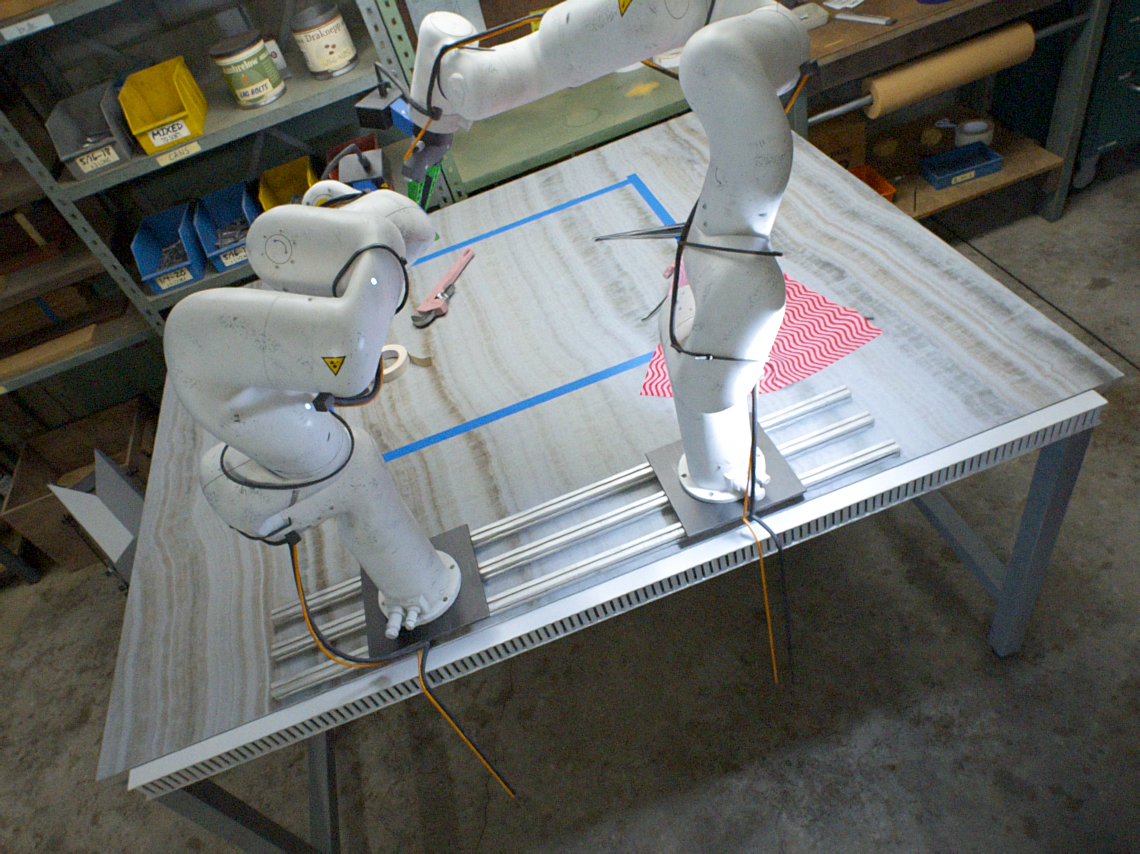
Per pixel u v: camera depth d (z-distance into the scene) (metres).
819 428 1.181
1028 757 1.557
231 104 2.001
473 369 1.505
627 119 2.125
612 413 1.321
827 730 1.693
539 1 2.277
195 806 1.214
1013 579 1.507
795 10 2.179
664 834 1.634
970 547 1.656
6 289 2.151
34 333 2.408
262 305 0.642
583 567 1.098
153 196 2.380
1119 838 1.430
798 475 1.106
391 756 1.917
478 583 1.114
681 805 1.665
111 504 2.098
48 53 2.076
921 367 1.212
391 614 1.072
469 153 2.240
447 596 1.100
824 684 1.763
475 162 2.188
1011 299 1.262
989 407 1.126
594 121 2.170
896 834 1.525
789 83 0.802
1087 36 2.210
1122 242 2.477
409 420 1.449
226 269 2.122
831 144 2.589
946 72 2.134
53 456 2.799
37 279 2.143
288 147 2.386
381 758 1.920
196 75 2.197
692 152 1.867
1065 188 2.540
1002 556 1.861
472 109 0.954
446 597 1.102
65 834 2.004
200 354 0.641
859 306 1.344
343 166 1.100
